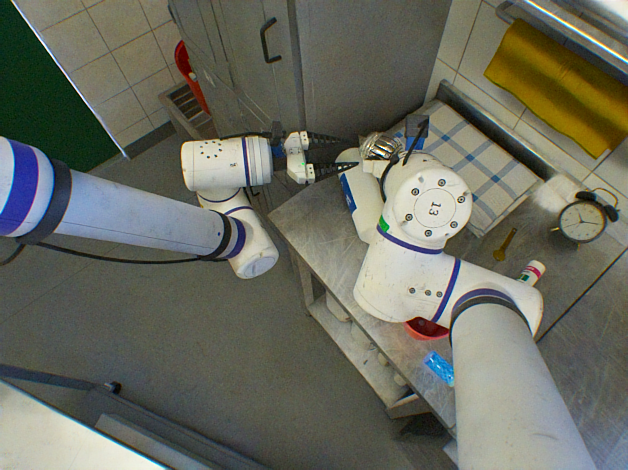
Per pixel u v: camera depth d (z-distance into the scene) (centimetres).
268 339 175.0
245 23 80.2
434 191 51.3
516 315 45.5
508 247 93.4
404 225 53.1
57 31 152.4
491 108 102.6
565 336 84.1
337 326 156.5
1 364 106.3
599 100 71.7
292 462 154.1
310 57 75.6
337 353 171.4
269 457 155.1
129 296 185.8
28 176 44.7
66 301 185.7
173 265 191.8
